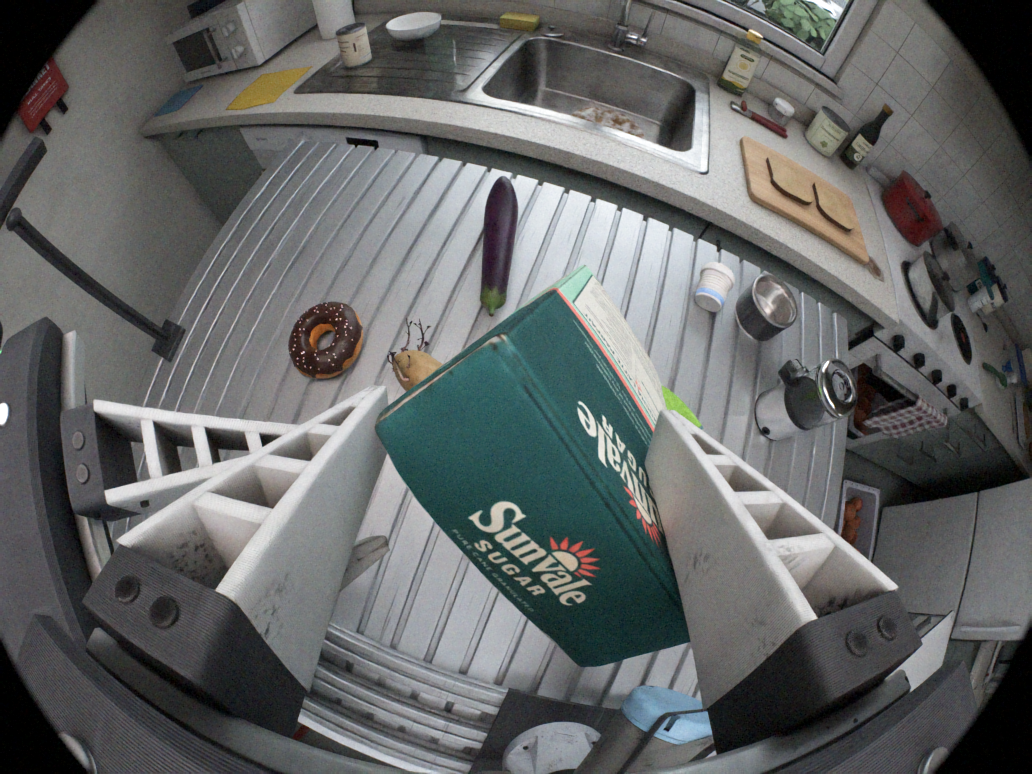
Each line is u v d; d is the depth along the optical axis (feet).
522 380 0.224
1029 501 1.160
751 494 0.200
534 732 1.099
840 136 2.021
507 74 2.434
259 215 1.843
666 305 1.759
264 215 1.842
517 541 0.265
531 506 0.251
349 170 1.934
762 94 2.396
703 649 0.179
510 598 0.296
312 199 1.885
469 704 1.177
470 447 0.249
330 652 1.285
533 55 2.625
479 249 1.800
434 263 1.793
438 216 1.845
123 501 0.178
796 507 0.185
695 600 0.204
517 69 2.557
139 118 2.192
